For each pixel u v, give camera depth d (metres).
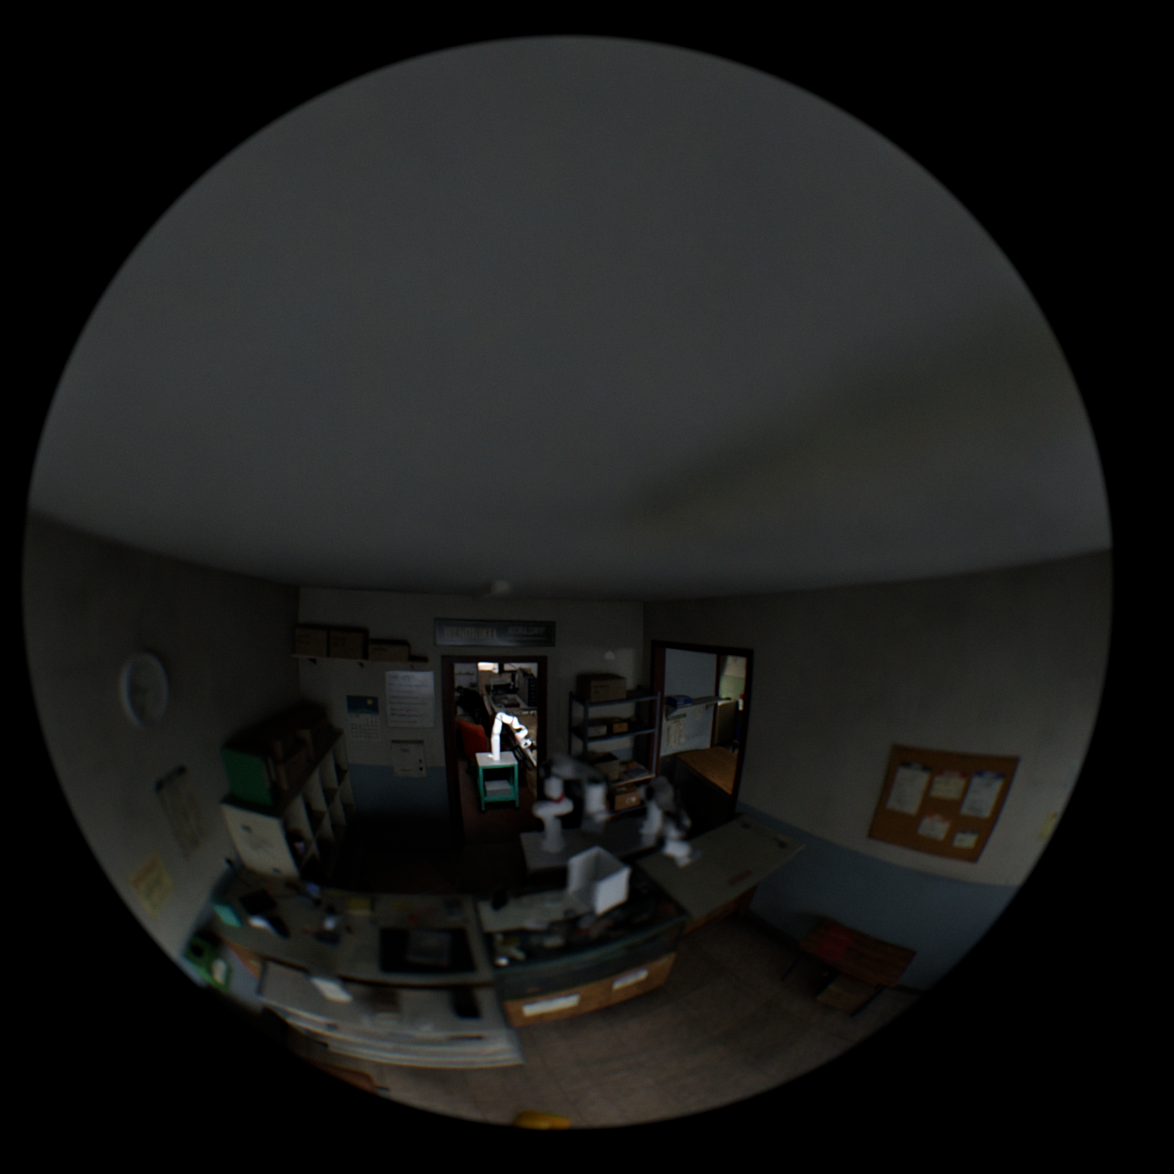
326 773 1.956
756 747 2.001
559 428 0.260
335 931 0.676
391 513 0.485
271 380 0.144
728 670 6.161
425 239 0.082
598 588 1.881
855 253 0.055
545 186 0.063
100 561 0.293
